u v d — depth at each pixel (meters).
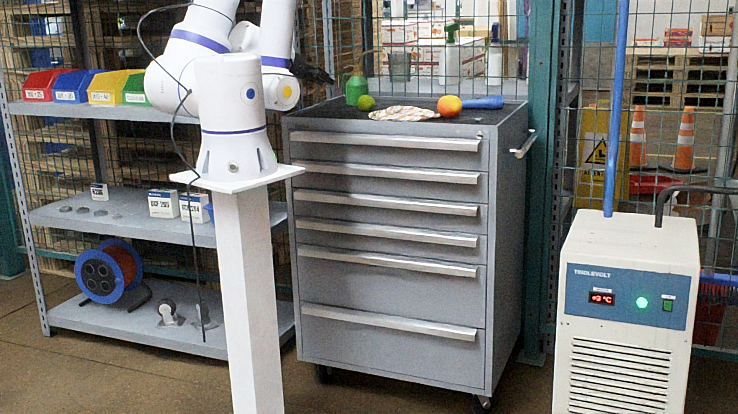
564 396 2.082
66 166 3.274
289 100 1.810
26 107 2.579
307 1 3.556
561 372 2.063
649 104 7.774
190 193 2.585
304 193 2.165
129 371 2.614
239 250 1.741
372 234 2.113
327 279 2.264
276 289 2.970
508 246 2.198
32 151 3.352
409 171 2.008
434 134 1.982
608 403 2.031
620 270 1.907
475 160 1.957
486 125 1.919
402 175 2.019
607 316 1.958
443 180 1.975
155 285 3.132
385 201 2.064
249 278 1.772
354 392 2.431
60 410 2.380
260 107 1.673
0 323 3.038
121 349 2.780
